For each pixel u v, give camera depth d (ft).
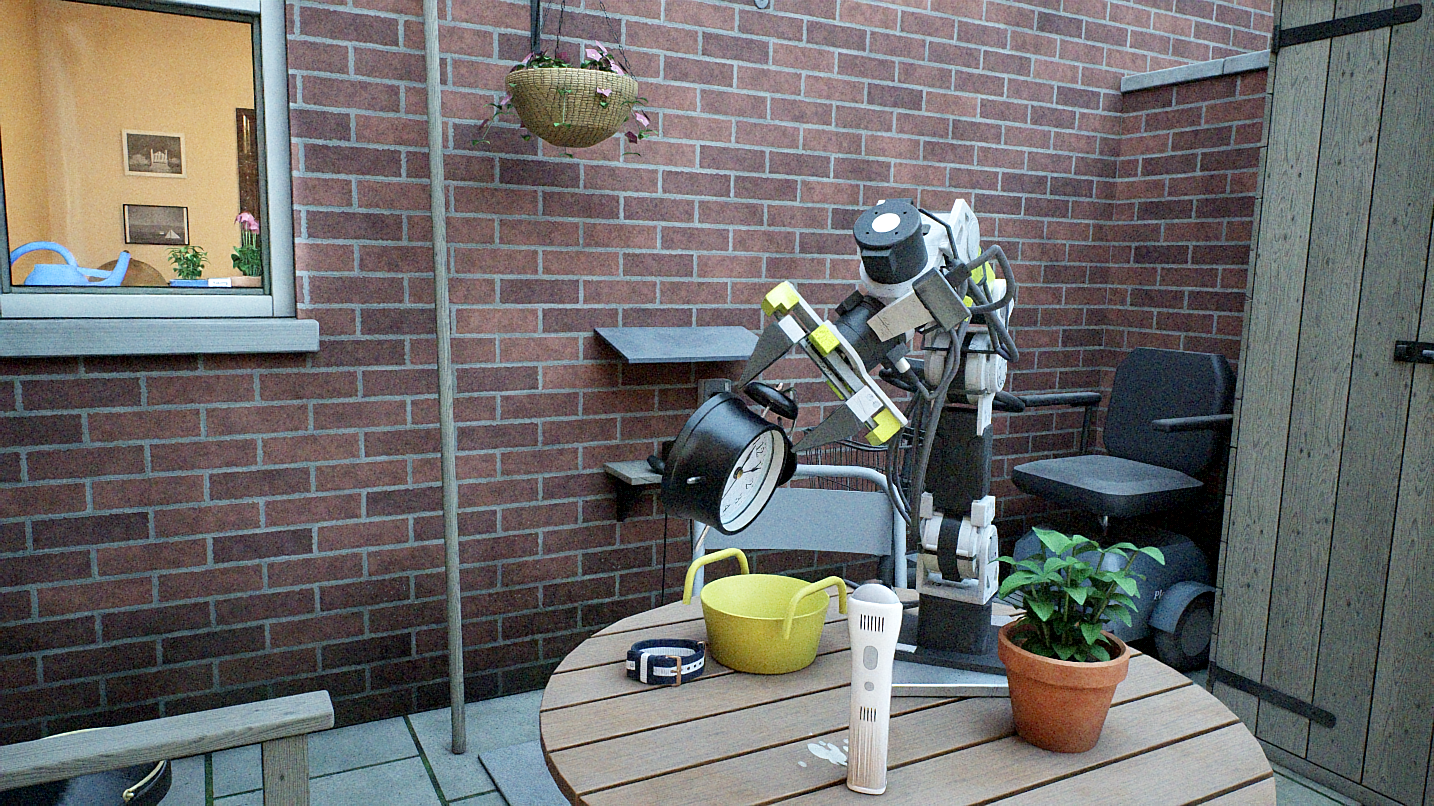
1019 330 10.841
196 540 7.183
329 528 7.619
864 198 9.605
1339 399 7.086
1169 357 9.975
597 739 2.984
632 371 8.669
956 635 3.531
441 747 7.579
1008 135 10.379
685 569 9.208
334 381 7.489
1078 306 11.232
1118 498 8.890
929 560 3.518
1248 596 7.777
